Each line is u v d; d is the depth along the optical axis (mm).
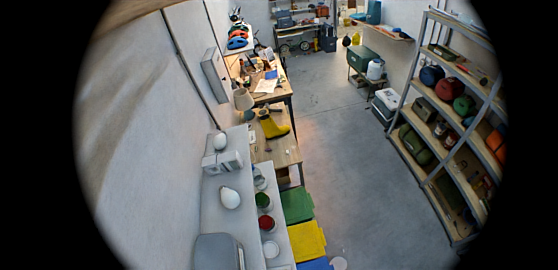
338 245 1439
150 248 242
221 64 1012
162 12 456
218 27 1411
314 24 3835
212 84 935
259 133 1378
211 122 847
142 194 285
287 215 1220
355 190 1820
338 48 4531
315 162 2152
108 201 189
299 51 4620
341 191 1839
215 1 1421
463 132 1009
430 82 1353
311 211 1224
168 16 521
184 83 623
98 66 209
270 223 663
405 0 1599
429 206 1493
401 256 1222
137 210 254
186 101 617
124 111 286
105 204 179
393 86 2483
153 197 318
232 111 1362
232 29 1730
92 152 182
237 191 544
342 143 2301
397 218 1504
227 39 1762
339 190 1851
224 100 1030
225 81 1034
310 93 3166
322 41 4352
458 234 1094
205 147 704
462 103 1046
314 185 1938
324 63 3949
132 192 258
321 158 2182
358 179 1907
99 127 208
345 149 2227
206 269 304
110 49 242
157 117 414
